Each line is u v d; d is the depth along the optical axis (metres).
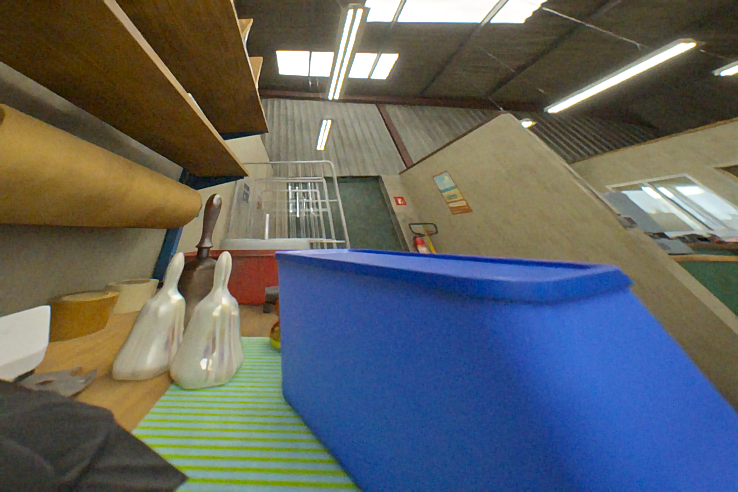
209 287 0.376
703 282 1.332
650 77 4.950
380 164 4.964
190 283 0.371
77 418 0.156
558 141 5.201
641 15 3.821
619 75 2.498
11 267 0.370
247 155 2.301
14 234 0.376
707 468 0.079
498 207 2.451
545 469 0.081
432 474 0.106
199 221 1.090
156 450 0.155
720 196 3.044
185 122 0.519
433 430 0.110
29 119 0.259
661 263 1.368
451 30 4.579
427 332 0.124
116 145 0.603
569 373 0.088
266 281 0.512
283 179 2.330
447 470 0.102
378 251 0.304
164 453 0.153
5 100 0.374
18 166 0.230
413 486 0.110
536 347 0.094
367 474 0.128
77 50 0.317
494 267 0.173
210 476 0.138
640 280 1.455
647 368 0.099
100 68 0.351
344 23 1.881
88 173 0.305
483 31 4.500
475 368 0.104
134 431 0.171
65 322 0.337
